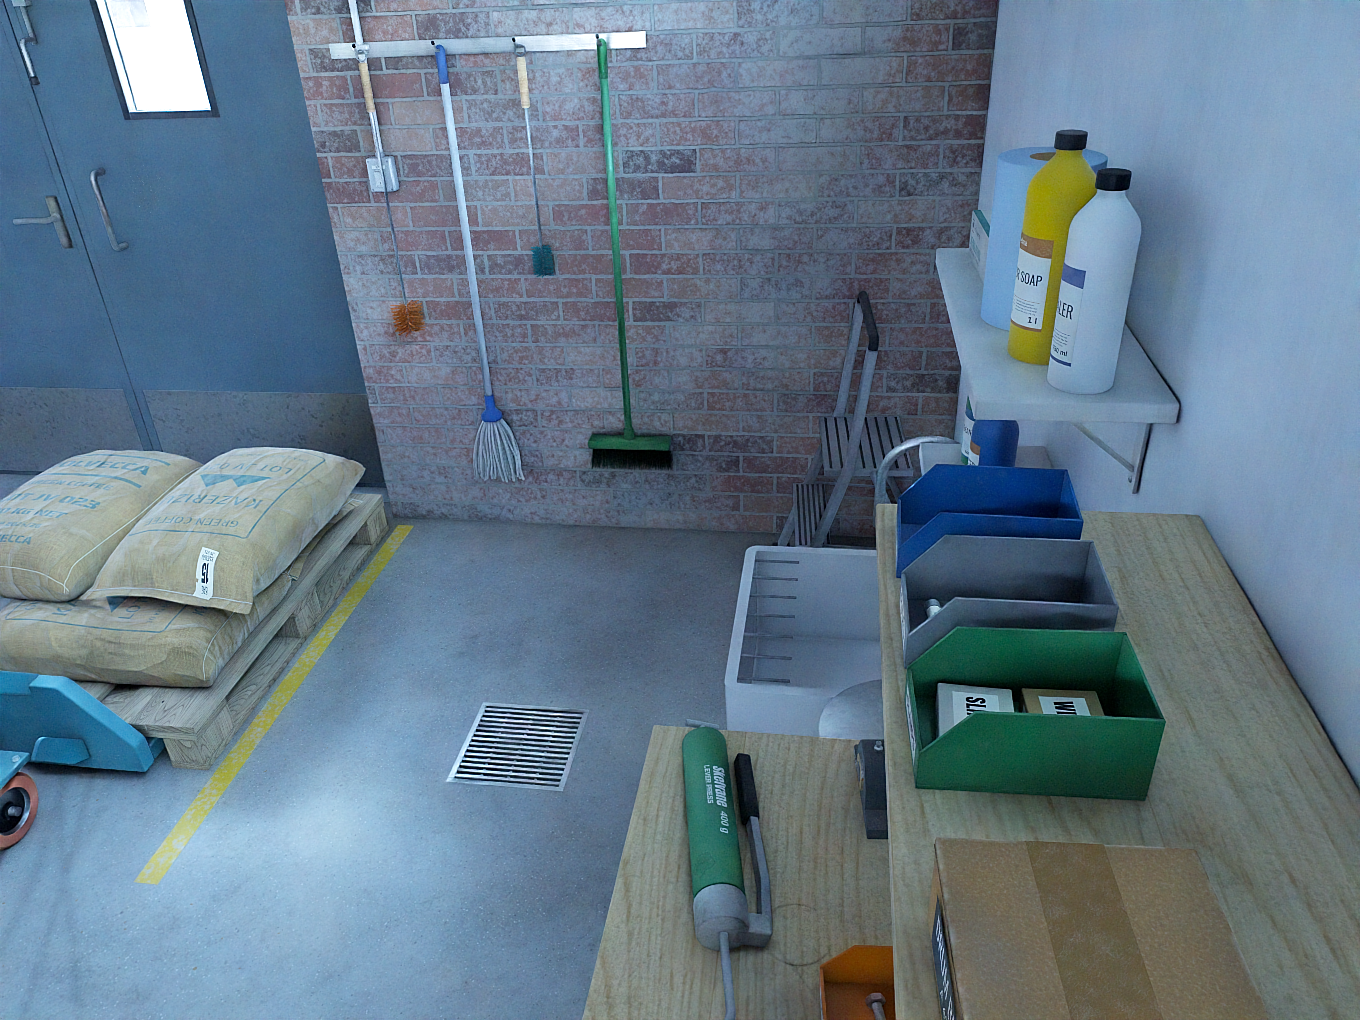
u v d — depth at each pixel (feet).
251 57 10.341
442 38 9.331
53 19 10.466
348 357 11.898
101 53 10.564
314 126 9.927
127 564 8.838
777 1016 3.238
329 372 12.040
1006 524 3.036
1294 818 2.298
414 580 10.928
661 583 10.648
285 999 6.654
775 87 9.091
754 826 3.836
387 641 10.000
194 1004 6.655
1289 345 2.839
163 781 8.461
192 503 9.256
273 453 10.079
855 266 9.776
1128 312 4.412
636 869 3.770
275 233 11.263
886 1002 3.247
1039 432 6.204
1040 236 3.818
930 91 8.908
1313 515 2.662
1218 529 3.305
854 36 8.787
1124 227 3.476
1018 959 1.752
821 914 3.561
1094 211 3.511
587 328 10.534
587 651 9.706
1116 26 4.780
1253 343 3.083
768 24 8.846
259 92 10.507
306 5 9.374
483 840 7.741
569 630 10.011
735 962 3.413
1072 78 5.661
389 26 9.351
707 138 9.402
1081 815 2.336
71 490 9.598
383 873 7.514
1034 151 4.279
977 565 2.980
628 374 10.721
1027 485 3.304
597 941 6.920
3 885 7.590
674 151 9.507
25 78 10.827
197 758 8.490
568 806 8.000
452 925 7.089
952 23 8.620
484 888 7.351
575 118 9.499
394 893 7.351
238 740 8.852
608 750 8.523
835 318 10.064
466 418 11.300
